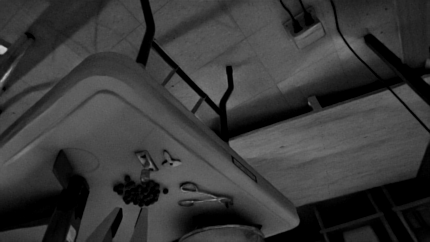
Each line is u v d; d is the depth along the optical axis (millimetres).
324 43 1100
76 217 375
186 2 937
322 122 1287
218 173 430
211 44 1066
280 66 1170
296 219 598
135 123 332
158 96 320
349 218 2529
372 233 1975
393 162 1612
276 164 1525
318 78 1235
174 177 429
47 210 426
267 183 527
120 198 466
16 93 1167
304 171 1606
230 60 1128
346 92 1314
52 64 1076
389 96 1191
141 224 250
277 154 1454
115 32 998
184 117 353
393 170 1684
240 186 469
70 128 330
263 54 1118
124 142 357
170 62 688
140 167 402
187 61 1116
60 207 364
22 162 372
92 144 355
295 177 1650
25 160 369
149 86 313
